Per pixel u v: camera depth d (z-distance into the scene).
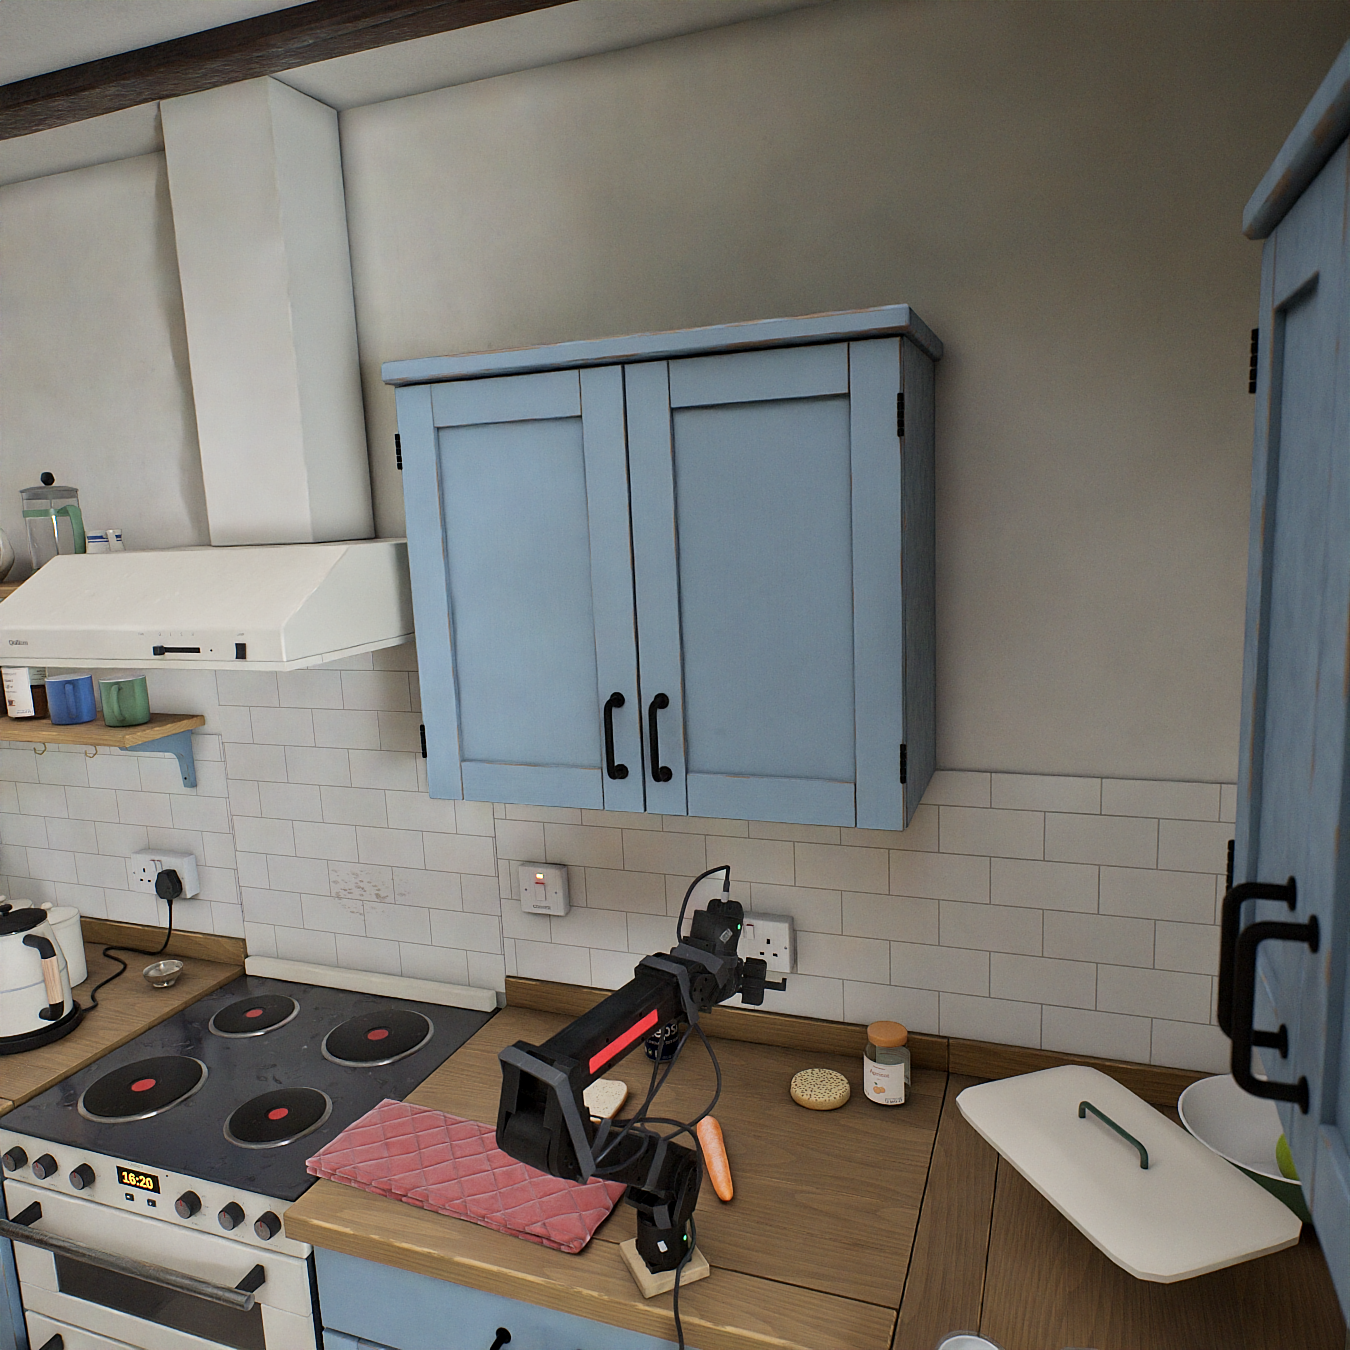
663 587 1.377
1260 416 0.811
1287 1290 1.194
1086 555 1.483
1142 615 1.470
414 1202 1.408
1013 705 1.555
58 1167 1.638
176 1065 1.807
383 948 2.066
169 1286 1.488
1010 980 1.620
